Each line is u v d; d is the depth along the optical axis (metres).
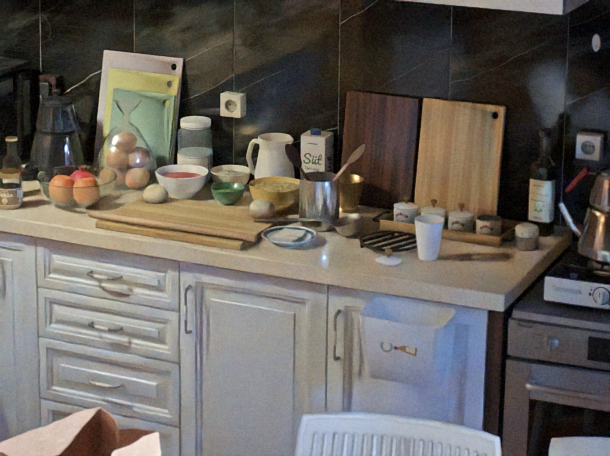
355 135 5.144
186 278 4.817
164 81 5.398
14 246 5.056
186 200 5.121
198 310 4.821
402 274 4.550
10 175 5.066
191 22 5.362
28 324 5.075
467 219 4.832
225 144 5.377
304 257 4.684
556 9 4.504
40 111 5.393
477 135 4.984
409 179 5.073
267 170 5.195
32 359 5.089
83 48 5.545
